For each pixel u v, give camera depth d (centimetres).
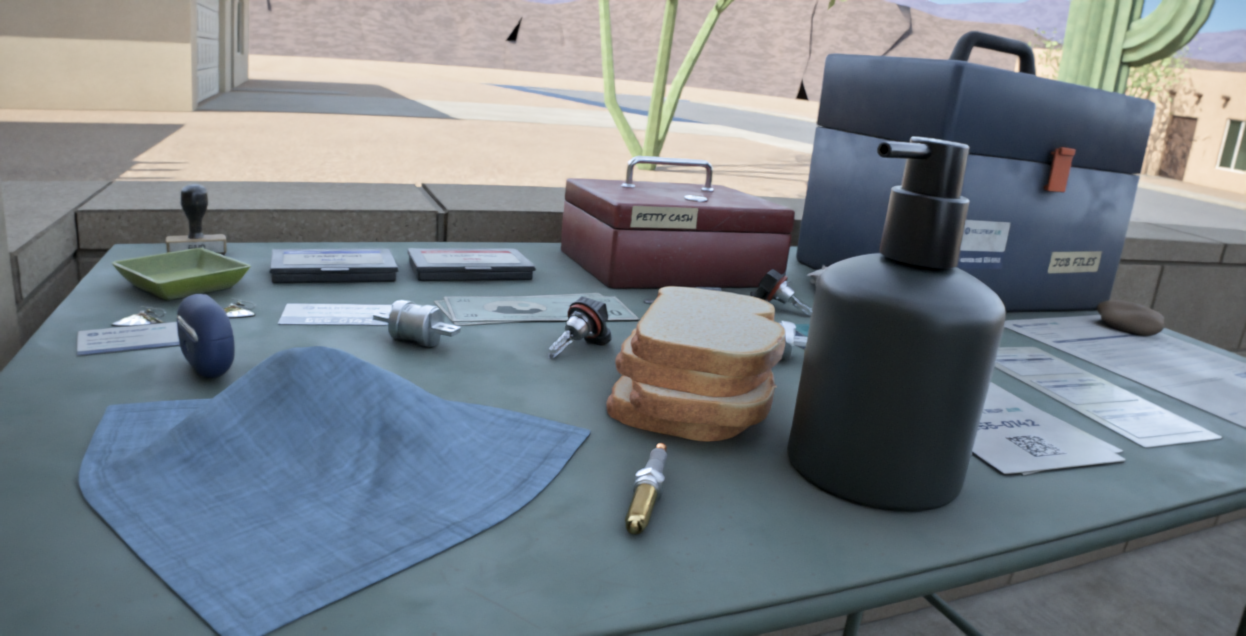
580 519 37.1
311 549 32.2
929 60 74.6
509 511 36.9
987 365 38.9
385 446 38.9
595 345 60.7
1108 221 85.4
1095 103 78.9
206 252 68.7
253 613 28.0
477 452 41.4
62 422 40.0
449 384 50.8
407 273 75.1
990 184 76.7
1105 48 441.2
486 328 62.0
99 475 35.0
